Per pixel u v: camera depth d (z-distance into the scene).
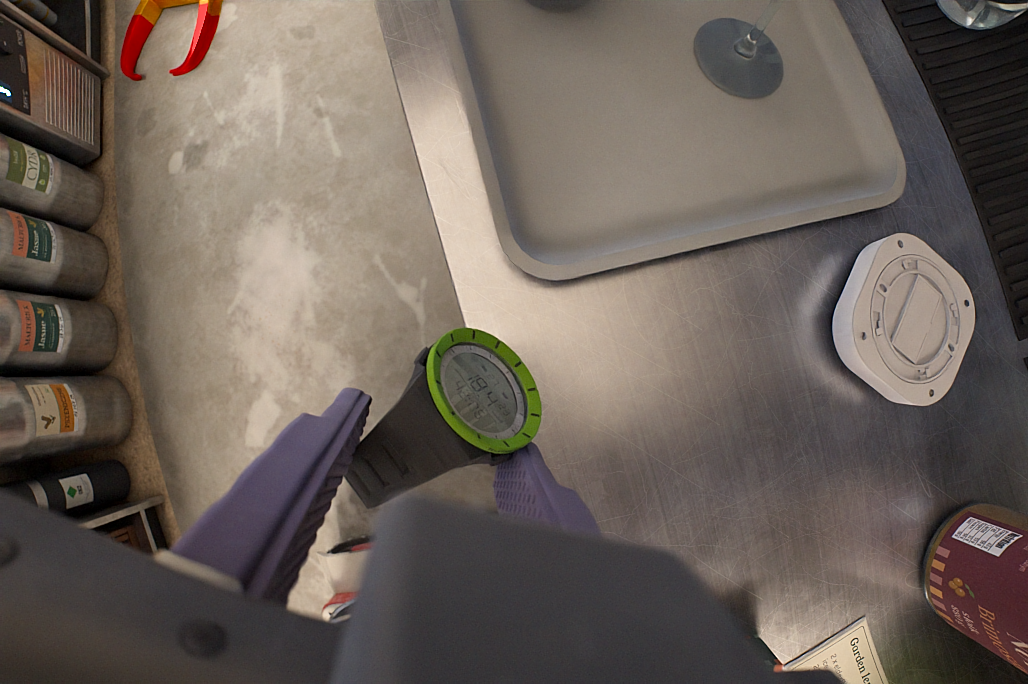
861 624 0.253
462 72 0.276
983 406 0.258
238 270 1.246
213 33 1.308
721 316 0.278
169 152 1.293
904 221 0.272
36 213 1.082
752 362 0.274
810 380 0.271
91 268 1.215
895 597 0.254
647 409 0.277
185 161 1.285
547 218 0.285
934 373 0.232
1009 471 0.253
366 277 1.218
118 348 1.266
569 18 0.292
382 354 1.203
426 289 1.205
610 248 0.275
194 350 1.242
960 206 0.268
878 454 0.264
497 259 0.289
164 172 1.289
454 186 0.294
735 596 0.265
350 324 1.213
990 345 0.260
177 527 1.217
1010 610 0.196
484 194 0.292
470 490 1.166
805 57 0.280
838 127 0.275
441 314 1.199
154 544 1.113
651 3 0.290
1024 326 0.257
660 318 0.280
